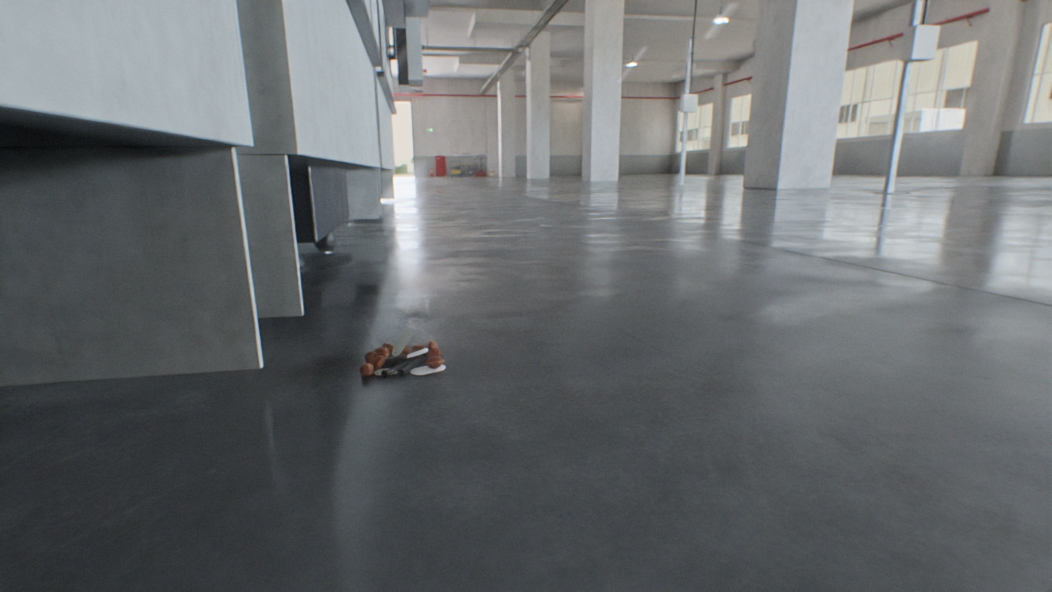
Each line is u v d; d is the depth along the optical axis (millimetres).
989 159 16899
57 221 605
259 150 860
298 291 924
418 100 34375
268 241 897
